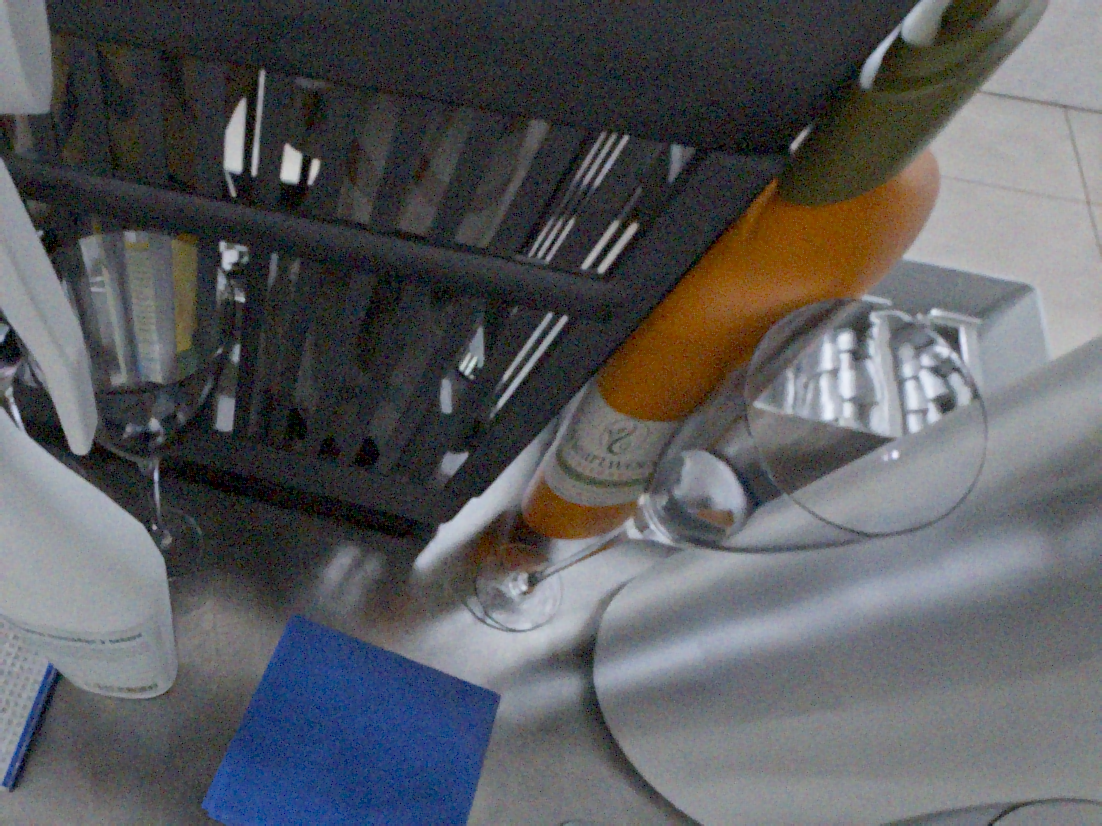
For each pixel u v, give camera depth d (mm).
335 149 159
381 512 327
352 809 262
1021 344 284
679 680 234
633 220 204
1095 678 128
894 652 162
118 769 279
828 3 110
